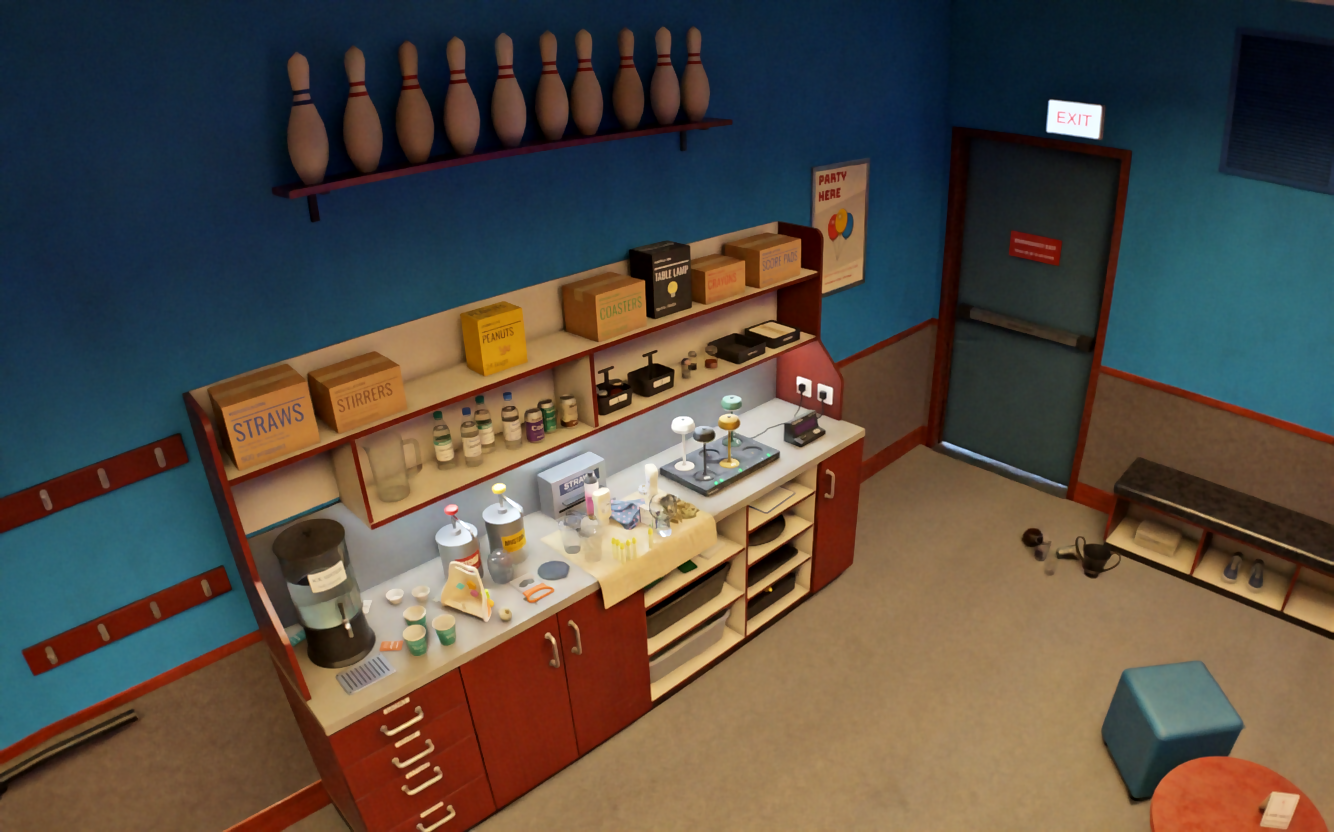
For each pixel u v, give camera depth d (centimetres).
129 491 213.8
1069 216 446.0
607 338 301.7
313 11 211.2
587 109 276.5
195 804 253.1
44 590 200.4
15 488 188.4
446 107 243.0
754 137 358.3
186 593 232.9
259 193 218.3
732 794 305.5
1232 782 240.5
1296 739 299.7
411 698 243.4
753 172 364.8
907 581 426.2
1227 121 352.7
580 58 271.9
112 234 191.4
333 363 250.5
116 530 213.4
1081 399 477.9
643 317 311.8
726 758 322.6
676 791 307.6
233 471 216.2
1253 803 231.0
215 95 199.9
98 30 171.5
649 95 309.7
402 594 276.4
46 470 194.0
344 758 230.5
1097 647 368.9
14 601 194.1
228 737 257.6
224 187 210.3
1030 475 520.0
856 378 479.3
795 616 404.4
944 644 379.7
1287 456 382.5
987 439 537.7
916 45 426.4
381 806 246.1
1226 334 389.8
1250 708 320.5
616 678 313.4
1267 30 322.3
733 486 345.5
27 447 188.6
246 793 268.0
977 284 506.0
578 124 281.0
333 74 222.3
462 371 278.0
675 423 344.6
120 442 208.4
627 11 289.3
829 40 374.1
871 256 453.2
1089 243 442.6
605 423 311.5
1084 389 474.4
